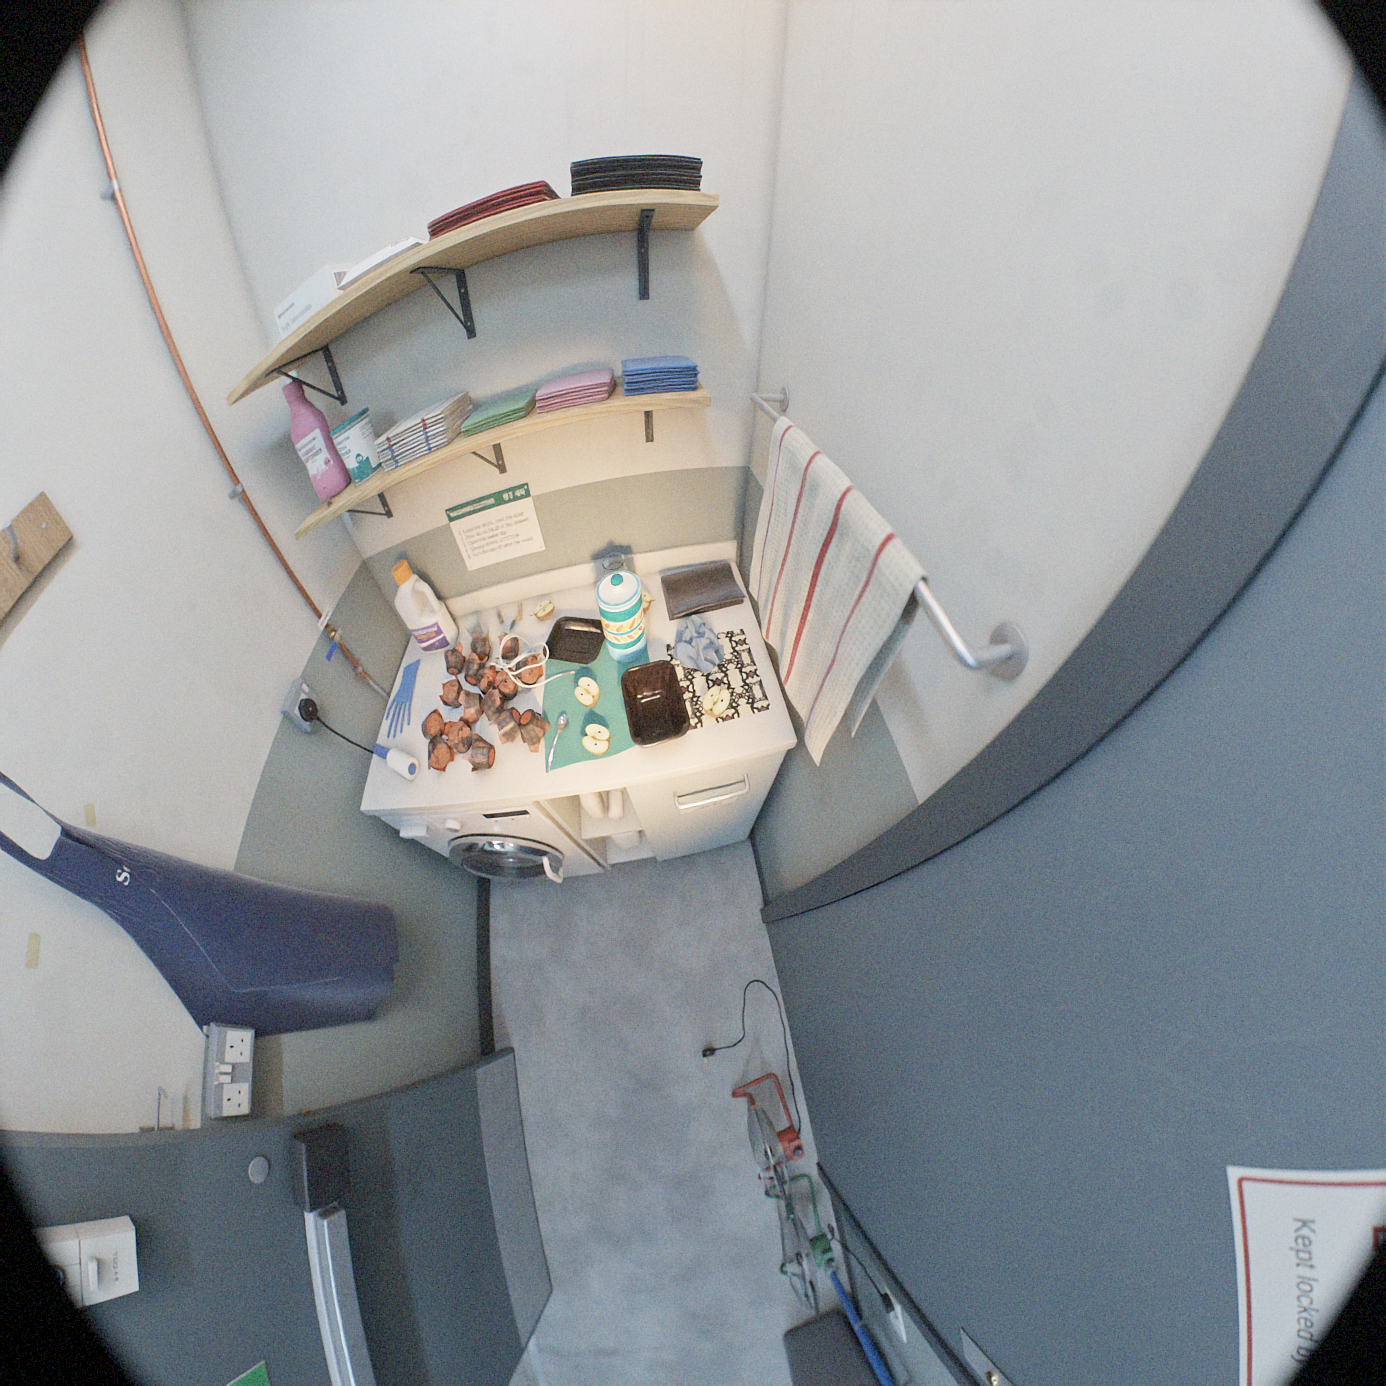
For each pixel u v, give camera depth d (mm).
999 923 229
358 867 542
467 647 892
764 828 1235
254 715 288
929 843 341
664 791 814
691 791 854
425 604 789
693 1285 392
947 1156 207
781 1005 1102
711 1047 1004
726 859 1455
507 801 674
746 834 1356
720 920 1304
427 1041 563
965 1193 151
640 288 531
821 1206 585
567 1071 886
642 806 855
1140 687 101
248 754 262
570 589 1041
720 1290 378
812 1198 605
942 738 348
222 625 209
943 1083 260
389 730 701
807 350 492
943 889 322
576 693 790
